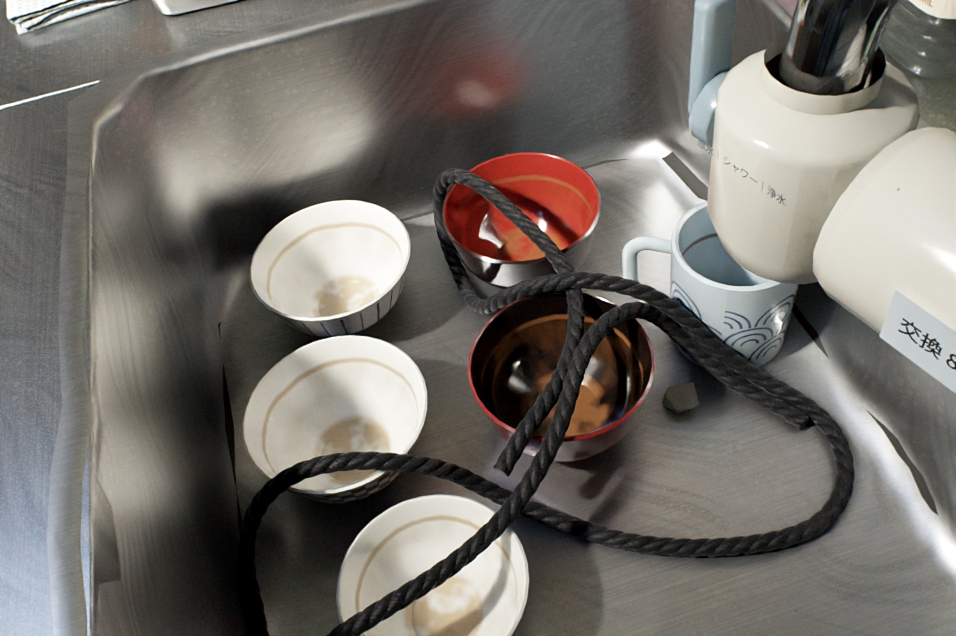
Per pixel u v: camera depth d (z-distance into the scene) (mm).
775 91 234
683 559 538
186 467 535
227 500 580
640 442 592
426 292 698
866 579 517
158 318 575
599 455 589
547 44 675
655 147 754
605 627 518
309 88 647
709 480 569
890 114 231
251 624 525
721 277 652
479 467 594
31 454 414
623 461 585
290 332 688
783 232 249
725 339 587
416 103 679
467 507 519
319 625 537
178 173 648
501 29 656
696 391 612
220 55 614
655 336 646
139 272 568
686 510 558
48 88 606
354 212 688
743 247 262
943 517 525
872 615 504
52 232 511
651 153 756
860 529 536
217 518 559
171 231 647
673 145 737
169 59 611
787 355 620
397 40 640
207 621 487
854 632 500
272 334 688
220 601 514
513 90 694
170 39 628
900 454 556
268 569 560
